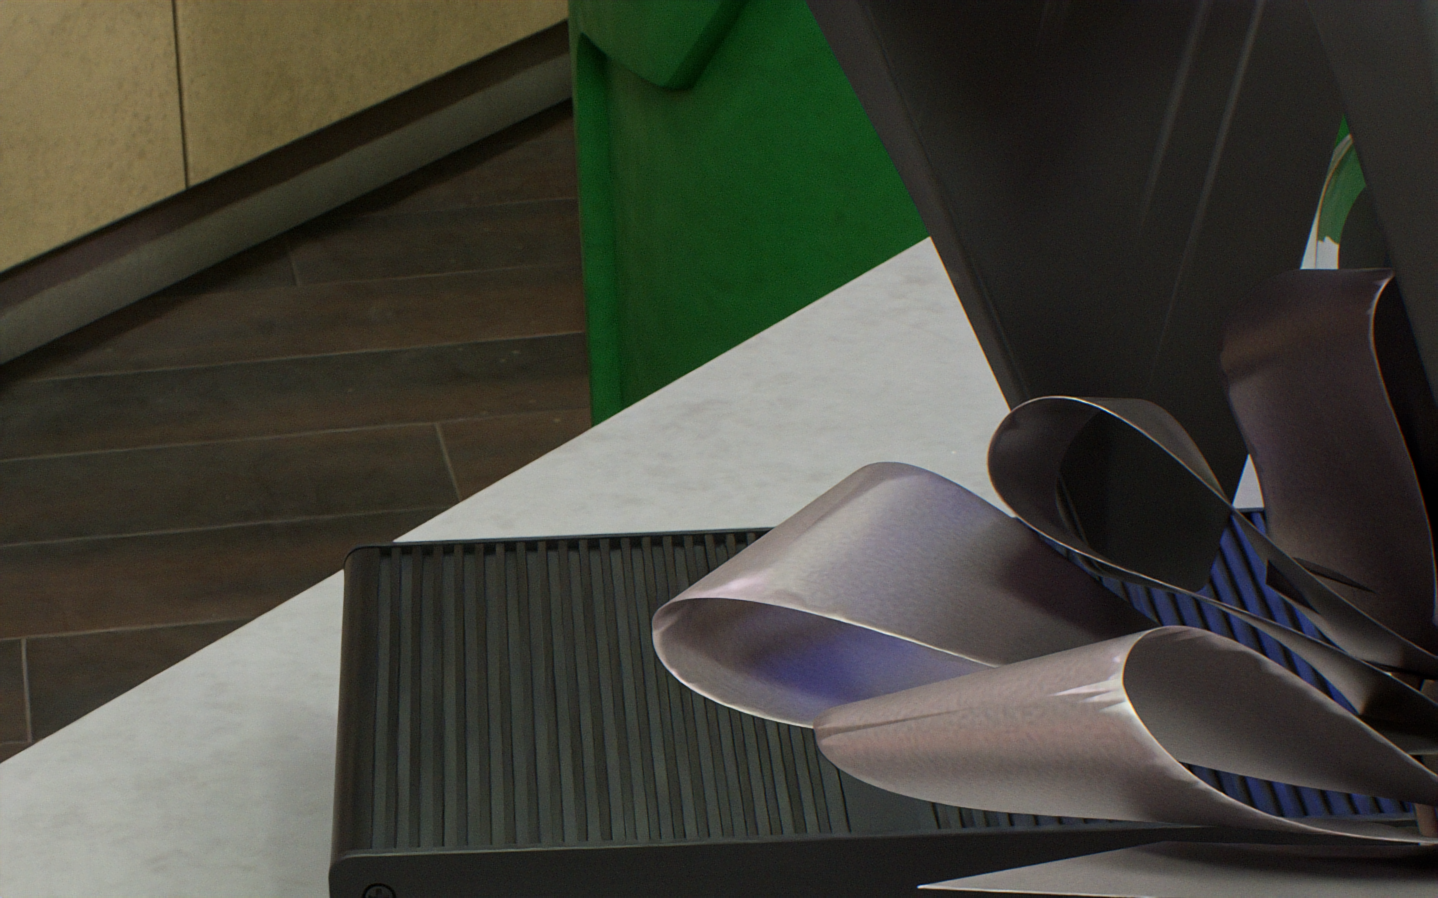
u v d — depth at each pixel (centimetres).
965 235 33.4
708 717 63.8
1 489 283.8
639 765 62.7
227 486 281.8
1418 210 26.4
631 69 185.2
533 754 63.0
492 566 69.7
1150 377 34.4
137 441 290.2
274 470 283.9
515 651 66.6
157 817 69.9
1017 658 31.9
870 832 60.0
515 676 65.8
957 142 33.2
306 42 314.5
